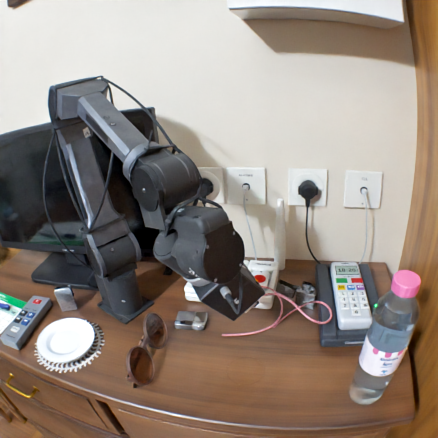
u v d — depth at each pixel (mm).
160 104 683
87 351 522
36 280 715
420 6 390
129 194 639
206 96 655
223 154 702
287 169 684
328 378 443
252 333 551
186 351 525
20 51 684
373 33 513
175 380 469
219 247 336
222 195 735
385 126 593
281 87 614
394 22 398
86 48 655
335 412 381
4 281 725
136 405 423
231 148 692
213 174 718
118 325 589
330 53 559
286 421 383
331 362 472
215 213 336
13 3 600
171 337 557
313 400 410
